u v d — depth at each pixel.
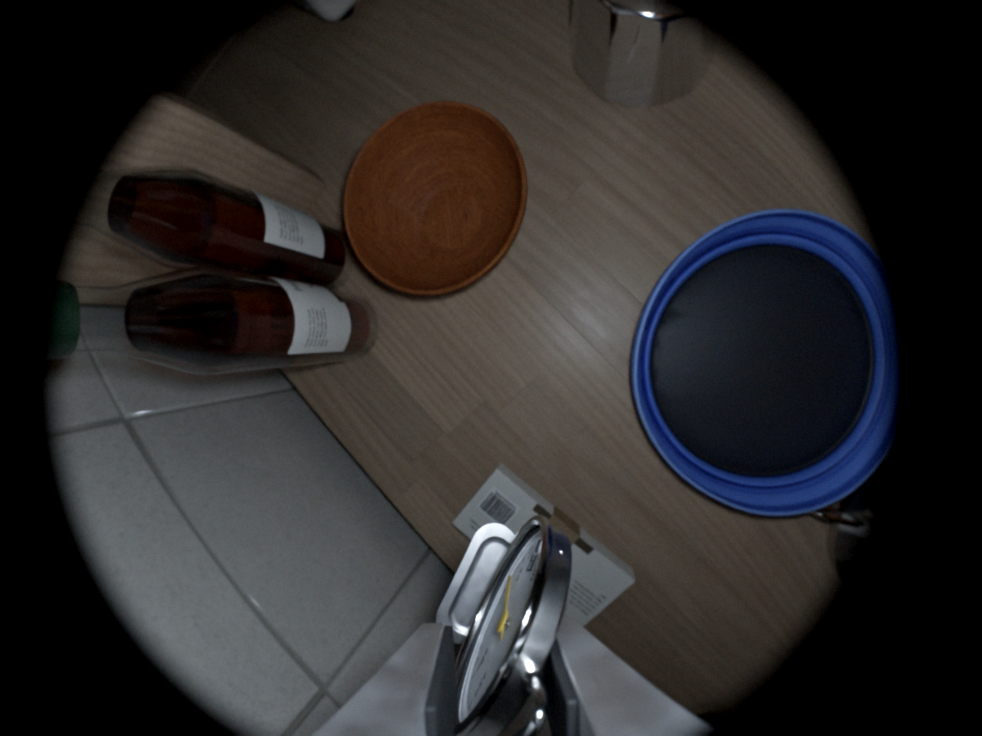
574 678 0.058
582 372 0.258
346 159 0.291
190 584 0.174
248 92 0.313
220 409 0.274
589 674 0.058
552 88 0.243
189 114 0.176
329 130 0.293
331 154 0.295
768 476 0.226
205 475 0.227
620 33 0.174
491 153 0.233
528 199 0.256
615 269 0.245
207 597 0.176
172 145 0.182
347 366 0.310
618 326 0.248
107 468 0.179
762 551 0.235
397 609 0.261
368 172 0.242
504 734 0.236
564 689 0.057
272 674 0.171
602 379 0.255
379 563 0.281
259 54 0.307
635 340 0.218
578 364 0.258
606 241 0.245
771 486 0.219
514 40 0.245
